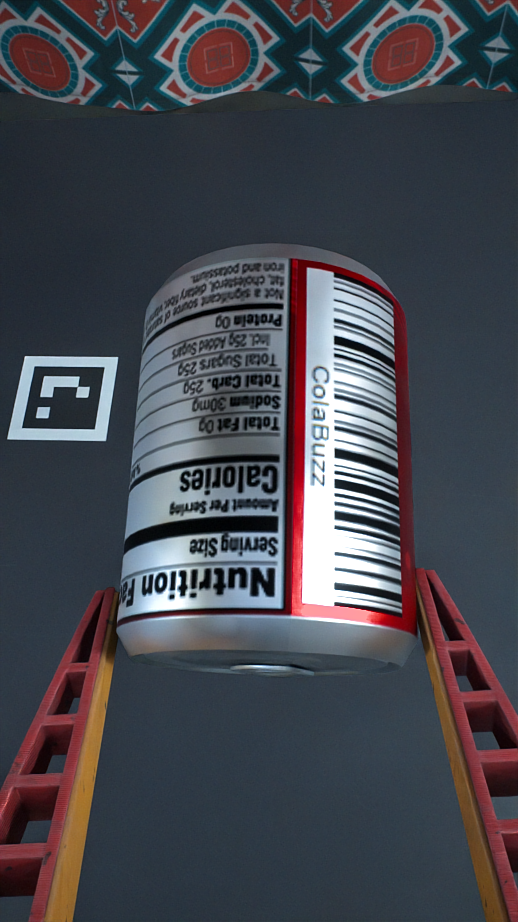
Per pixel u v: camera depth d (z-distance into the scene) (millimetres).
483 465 424
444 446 431
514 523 408
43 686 381
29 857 129
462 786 138
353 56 529
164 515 162
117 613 180
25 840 351
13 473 436
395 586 161
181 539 157
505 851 123
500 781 140
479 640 381
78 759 144
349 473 160
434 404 443
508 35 523
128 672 383
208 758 363
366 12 502
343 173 529
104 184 536
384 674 376
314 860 341
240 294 171
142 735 369
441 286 482
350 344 171
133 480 178
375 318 178
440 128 545
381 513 163
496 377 450
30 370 467
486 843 125
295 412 161
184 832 349
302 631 148
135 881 341
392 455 171
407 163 531
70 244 512
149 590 158
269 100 730
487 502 414
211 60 544
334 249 499
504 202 511
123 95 559
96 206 526
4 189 538
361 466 163
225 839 347
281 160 538
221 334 169
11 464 439
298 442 159
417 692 372
